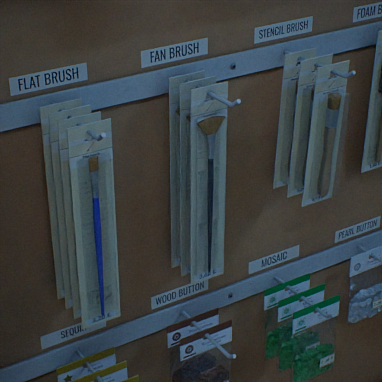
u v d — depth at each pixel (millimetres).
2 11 842
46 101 903
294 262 1220
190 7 955
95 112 857
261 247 1176
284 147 1082
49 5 865
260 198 1136
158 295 1110
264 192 1136
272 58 1042
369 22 1109
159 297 1113
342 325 1348
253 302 1214
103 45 917
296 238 1207
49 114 857
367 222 1274
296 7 1035
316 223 1216
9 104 882
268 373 1299
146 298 1102
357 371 1422
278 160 1087
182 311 1136
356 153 1200
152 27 940
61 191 905
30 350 1036
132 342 1121
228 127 1056
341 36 1087
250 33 1014
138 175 1013
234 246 1148
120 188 1007
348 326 1357
